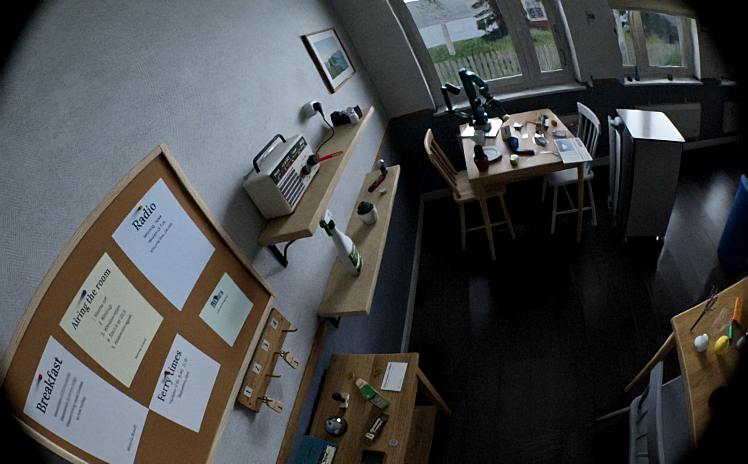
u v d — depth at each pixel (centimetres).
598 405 92.5
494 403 129.5
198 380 55.3
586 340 125.8
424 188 286.1
